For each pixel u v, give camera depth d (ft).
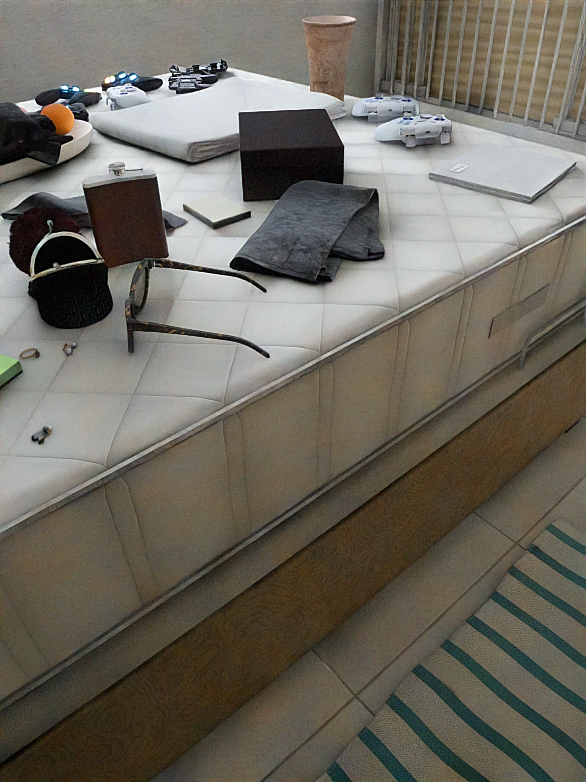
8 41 6.166
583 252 3.262
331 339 2.213
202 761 2.856
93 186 2.414
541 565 3.633
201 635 2.393
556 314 3.430
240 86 4.895
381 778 2.739
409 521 3.283
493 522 3.954
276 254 2.584
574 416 4.519
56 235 2.214
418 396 2.768
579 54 7.076
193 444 1.907
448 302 2.543
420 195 3.269
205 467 1.997
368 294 2.441
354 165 3.671
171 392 1.973
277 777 2.795
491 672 3.141
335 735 2.941
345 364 2.249
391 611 3.469
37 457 1.749
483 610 3.404
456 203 3.175
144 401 1.940
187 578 2.259
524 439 3.951
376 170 3.594
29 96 6.571
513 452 3.927
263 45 8.179
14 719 1.911
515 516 3.987
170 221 3.039
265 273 2.595
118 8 6.723
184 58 7.537
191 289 2.504
